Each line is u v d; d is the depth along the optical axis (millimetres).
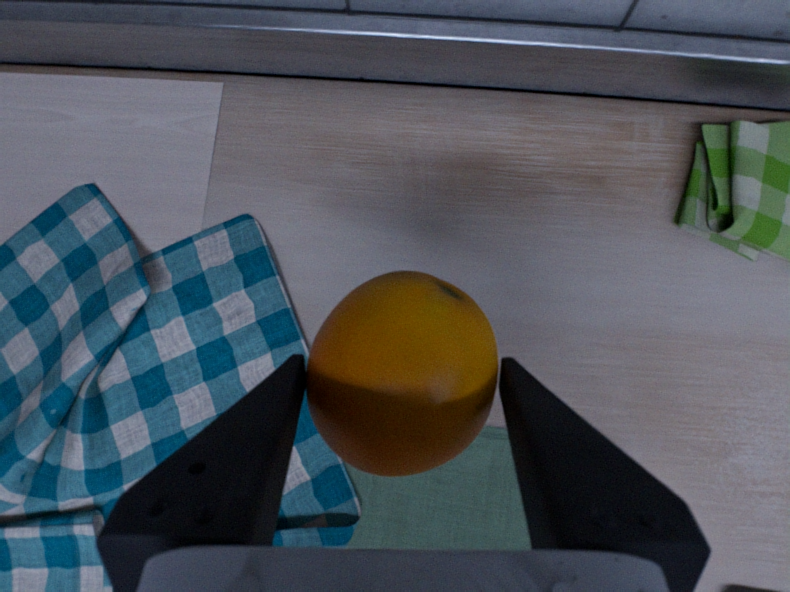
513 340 428
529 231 440
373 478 414
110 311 406
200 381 424
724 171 423
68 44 449
